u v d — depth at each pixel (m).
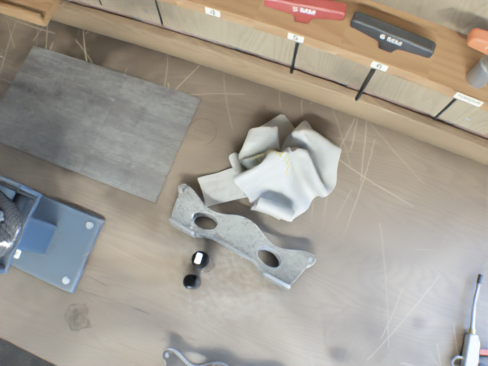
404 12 0.498
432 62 0.480
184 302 0.739
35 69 0.855
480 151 0.766
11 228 0.568
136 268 0.753
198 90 0.845
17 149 0.810
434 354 0.717
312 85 0.779
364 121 0.831
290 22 0.491
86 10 0.815
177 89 0.845
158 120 0.825
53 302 0.734
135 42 0.862
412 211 0.785
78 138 0.814
